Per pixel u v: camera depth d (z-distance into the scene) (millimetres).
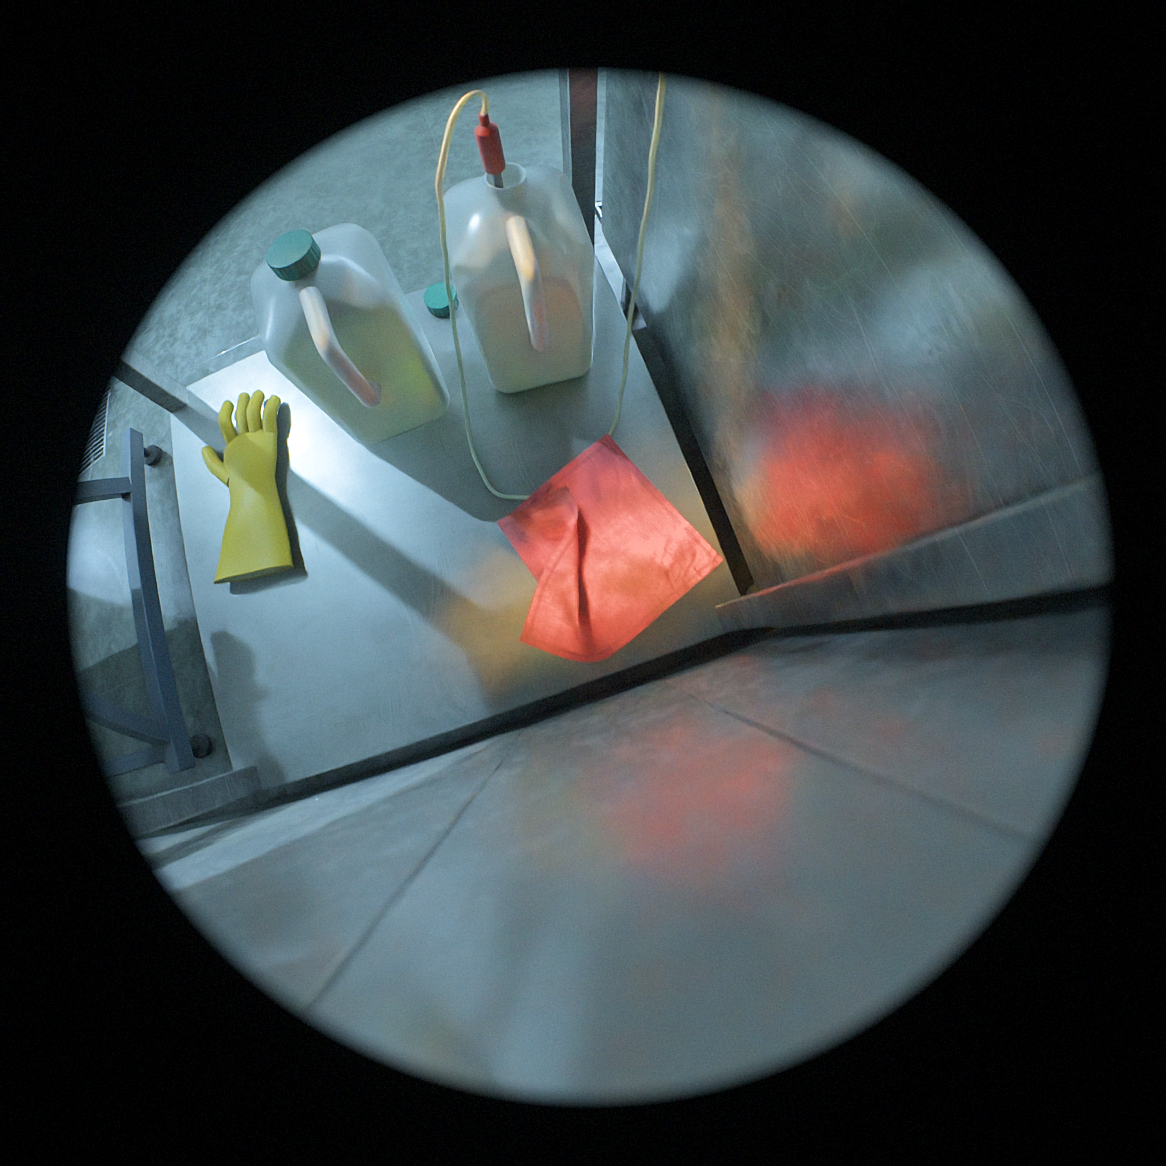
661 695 498
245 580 635
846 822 130
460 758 545
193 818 703
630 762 284
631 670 746
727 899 116
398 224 864
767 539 560
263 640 624
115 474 788
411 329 501
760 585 628
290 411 672
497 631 629
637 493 655
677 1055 70
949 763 137
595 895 141
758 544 590
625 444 667
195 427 669
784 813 152
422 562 641
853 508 380
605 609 633
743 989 82
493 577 639
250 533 614
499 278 454
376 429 621
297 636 625
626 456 663
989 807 105
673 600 635
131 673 735
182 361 822
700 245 453
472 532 647
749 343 442
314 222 868
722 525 780
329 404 533
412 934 148
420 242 857
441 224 394
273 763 601
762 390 452
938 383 252
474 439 666
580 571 639
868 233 252
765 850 133
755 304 405
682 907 119
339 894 206
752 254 377
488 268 441
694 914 114
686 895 125
